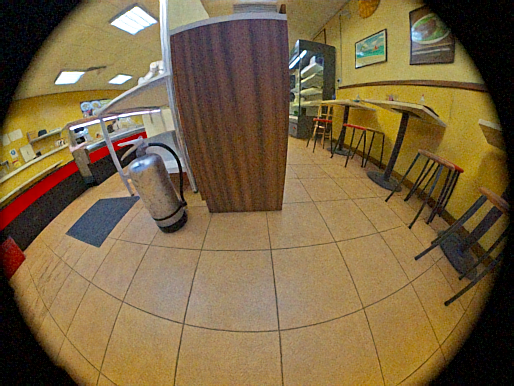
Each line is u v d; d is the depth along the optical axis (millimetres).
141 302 313
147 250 519
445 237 194
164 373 133
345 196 801
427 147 546
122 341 168
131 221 689
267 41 274
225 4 809
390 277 319
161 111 1251
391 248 423
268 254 513
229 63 326
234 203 700
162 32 287
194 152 529
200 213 744
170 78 475
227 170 585
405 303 210
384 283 311
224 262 490
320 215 676
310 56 1572
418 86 415
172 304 334
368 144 1382
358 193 820
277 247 538
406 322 156
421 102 460
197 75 343
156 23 786
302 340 240
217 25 226
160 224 570
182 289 387
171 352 196
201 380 141
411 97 543
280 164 569
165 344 213
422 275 252
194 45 268
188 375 147
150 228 643
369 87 1038
